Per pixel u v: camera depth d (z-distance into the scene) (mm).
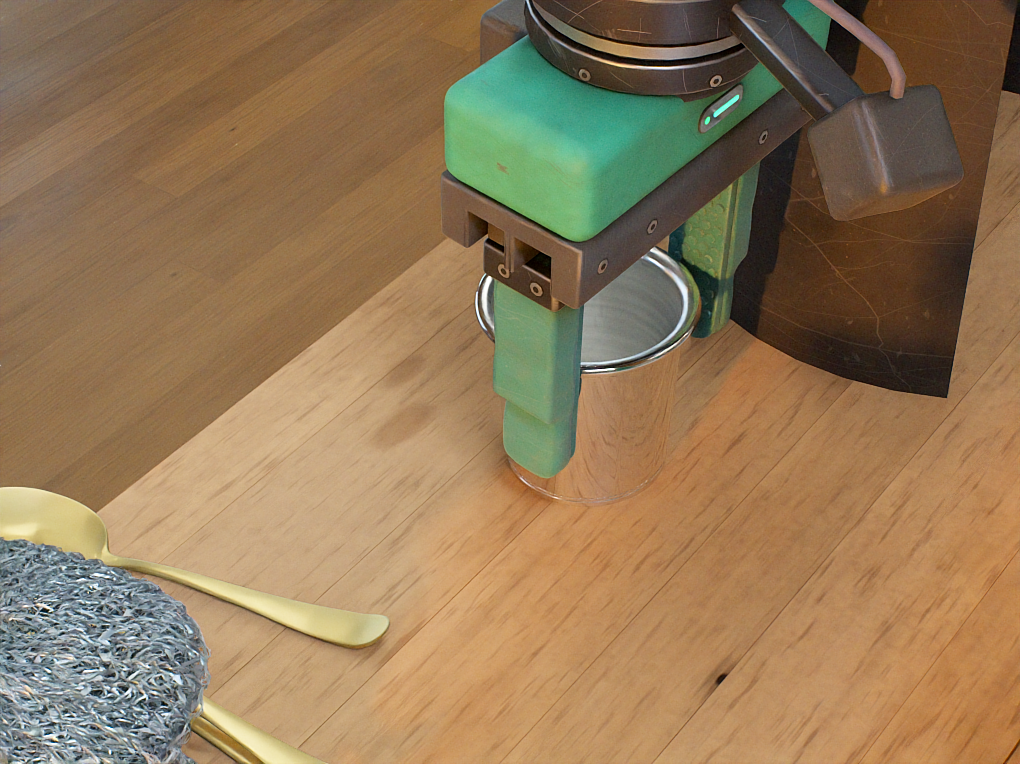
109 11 2651
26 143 2400
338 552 568
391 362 635
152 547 571
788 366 630
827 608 547
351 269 2186
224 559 567
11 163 2366
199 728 511
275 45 2572
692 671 530
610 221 460
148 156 2372
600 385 542
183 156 2371
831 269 601
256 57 2549
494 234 488
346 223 2255
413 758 509
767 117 506
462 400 620
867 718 516
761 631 541
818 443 601
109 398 2021
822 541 568
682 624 544
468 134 460
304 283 2168
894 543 567
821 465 593
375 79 2501
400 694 526
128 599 452
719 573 559
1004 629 540
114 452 1956
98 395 2025
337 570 562
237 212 2277
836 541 568
